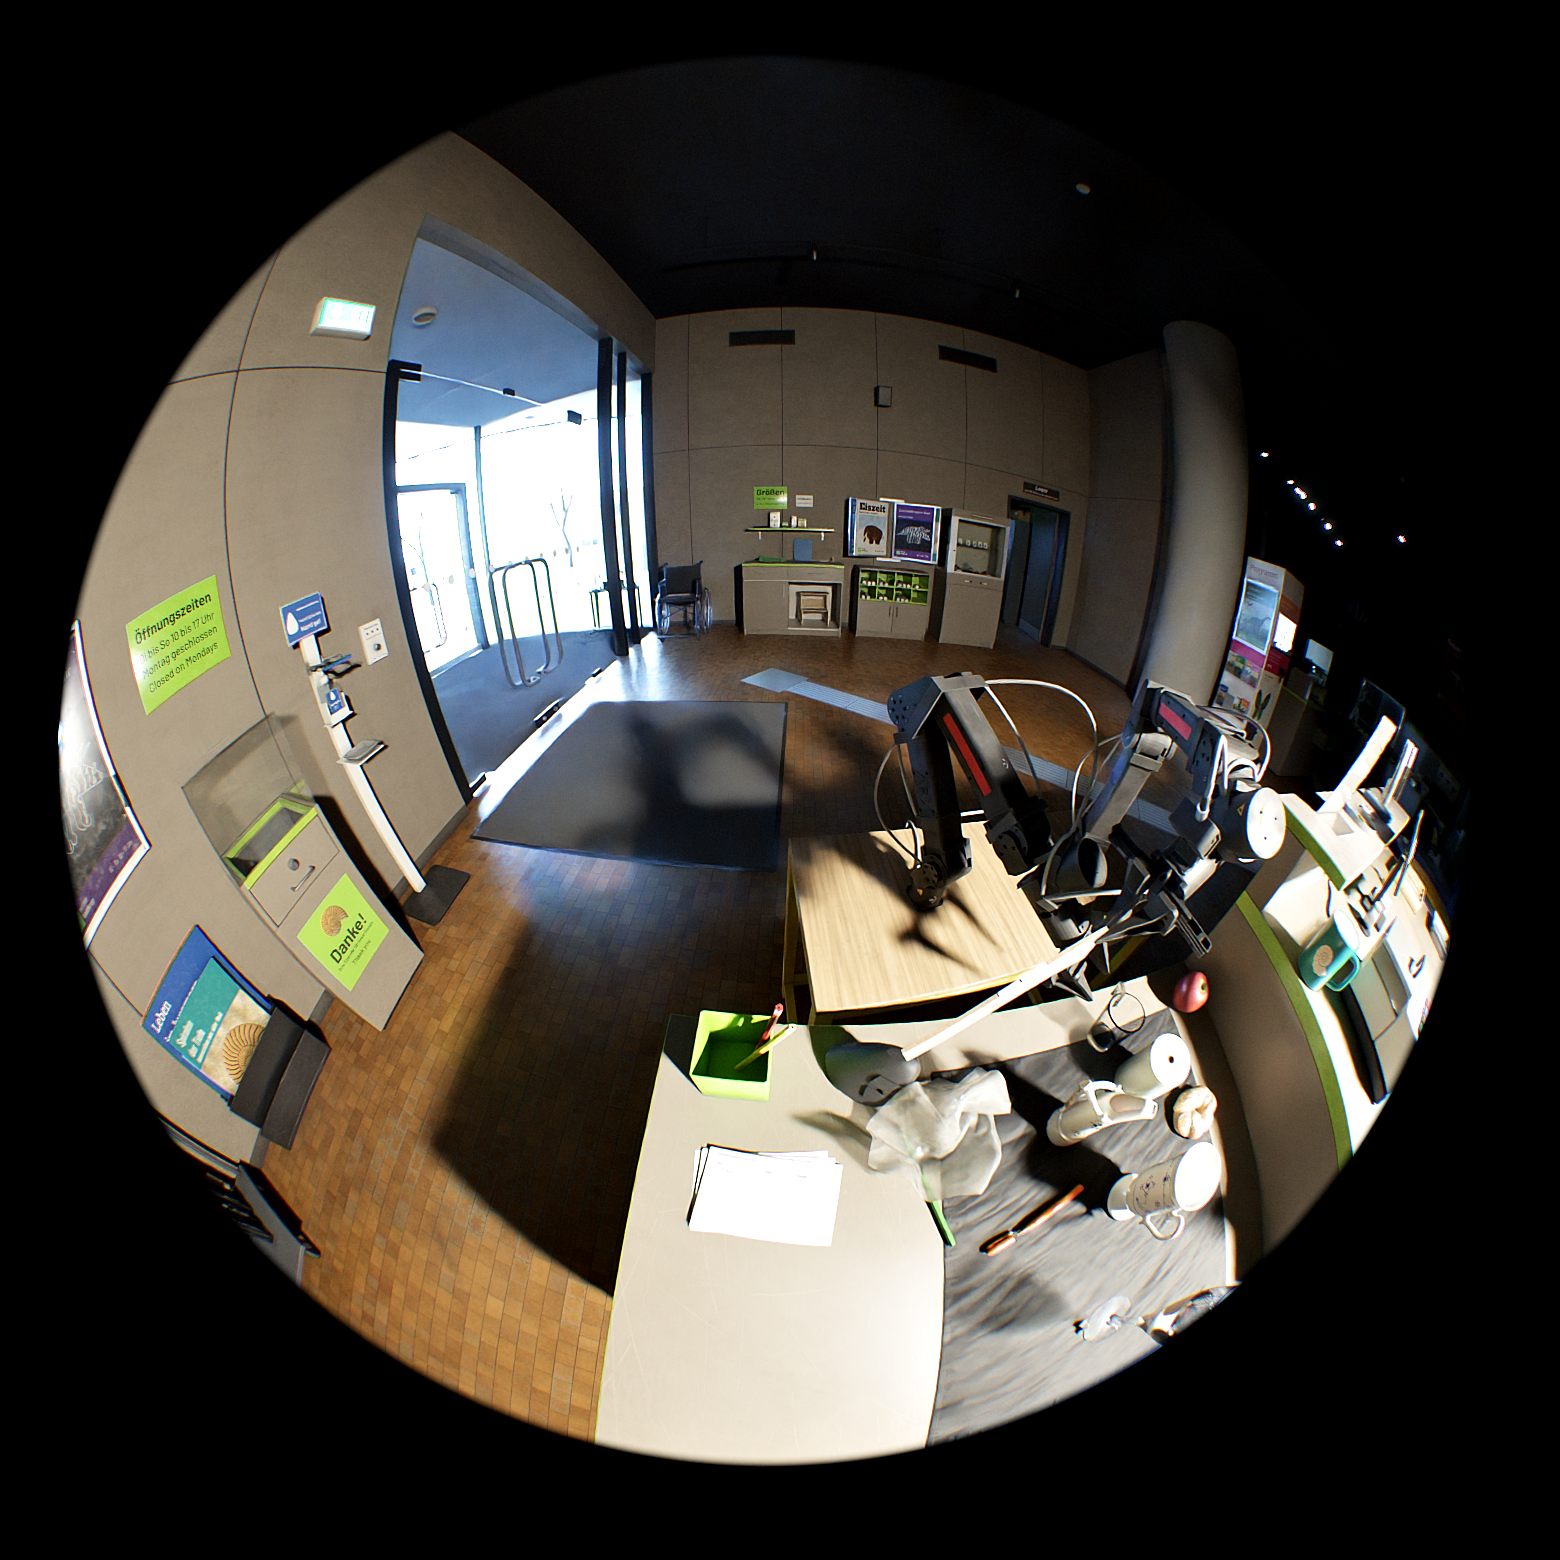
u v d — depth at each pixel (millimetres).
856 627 4867
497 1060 889
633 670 3910
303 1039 535
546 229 823
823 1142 322
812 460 4224
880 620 4788
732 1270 181
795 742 2636
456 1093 742
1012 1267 129
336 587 931
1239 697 2075
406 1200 336
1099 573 4028
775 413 3908
